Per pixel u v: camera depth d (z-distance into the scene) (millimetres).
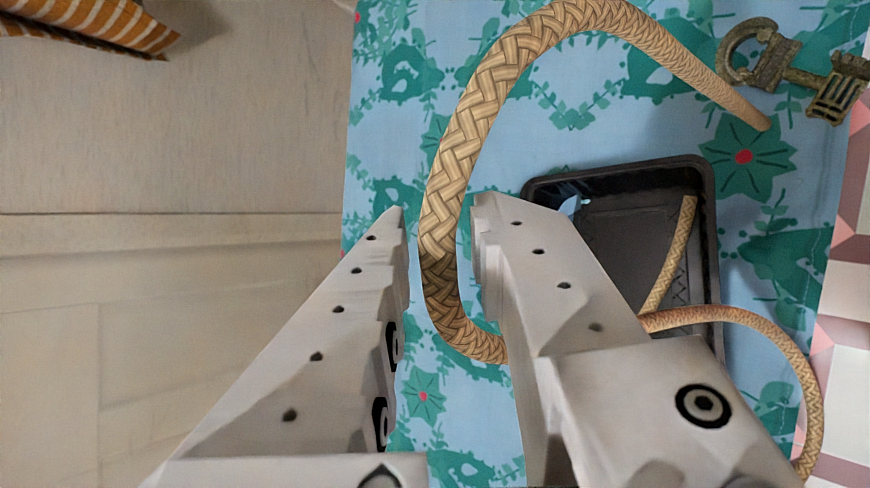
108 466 1133
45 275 989
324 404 69
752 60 289
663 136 319
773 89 278
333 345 78
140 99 993
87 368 1066
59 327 1019
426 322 439
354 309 84
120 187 989
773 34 275
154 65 1004
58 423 1041
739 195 296
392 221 105
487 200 109
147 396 1172
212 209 1131
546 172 366
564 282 85
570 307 79
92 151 946
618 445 51
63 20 805
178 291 1185
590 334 74
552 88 360
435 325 114
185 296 1210
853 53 262
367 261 94
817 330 278
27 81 861
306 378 73
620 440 51
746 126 292
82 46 912
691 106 308
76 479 1080
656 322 199
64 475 1062
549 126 363
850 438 272
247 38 1137
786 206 283
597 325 77
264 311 1367
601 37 338
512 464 395
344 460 55
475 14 393
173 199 1066
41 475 1031
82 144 933
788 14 277
